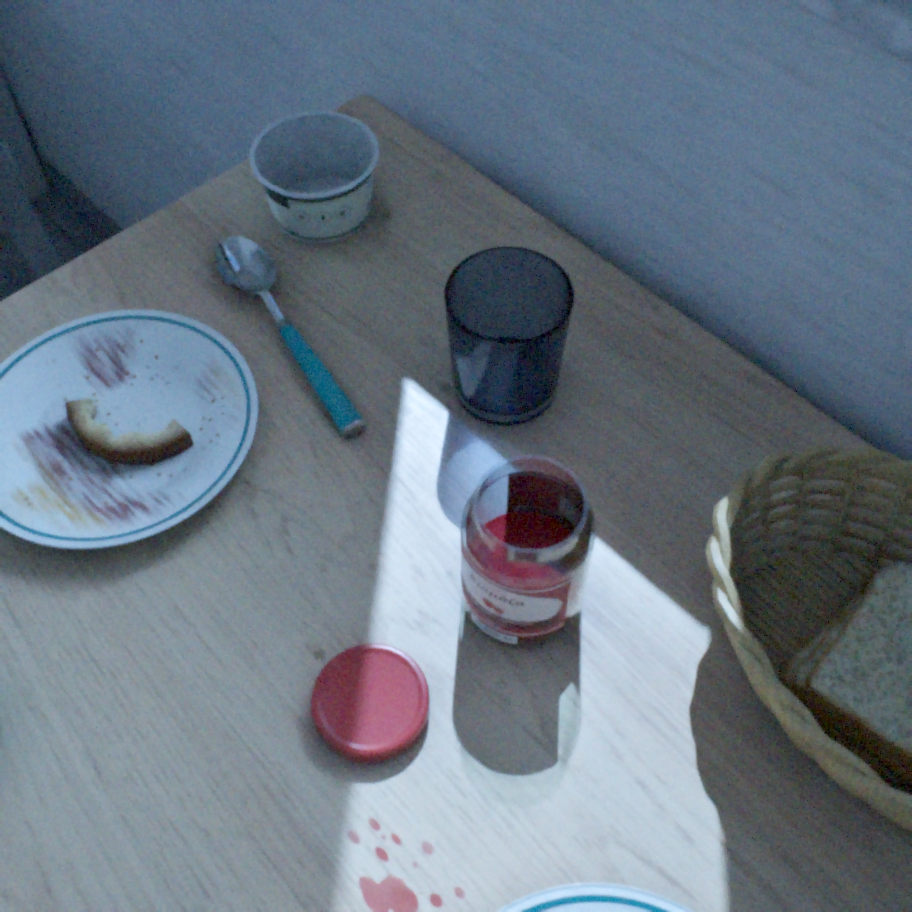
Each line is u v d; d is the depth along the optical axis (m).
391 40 0.864
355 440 0.694
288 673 0.602
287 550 0.648
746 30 0.598
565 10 0.695
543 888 0.536
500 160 0.849
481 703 0.592
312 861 0.544
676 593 0.630
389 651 0.596
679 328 0.747
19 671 0.604
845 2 0.517
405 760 0.574
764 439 0.693
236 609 0.625
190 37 1.142
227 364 0.707
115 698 0.594
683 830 0.552
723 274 0.732
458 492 0.671
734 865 0.542
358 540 0.651
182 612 0.624
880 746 0.537
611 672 0.602
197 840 0.550
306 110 1.043
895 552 0.624
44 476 0.671
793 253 0.671
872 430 0.712
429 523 0.658
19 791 0.565
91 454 0.681
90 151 1.650
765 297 0.714
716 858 0.544
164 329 0.726
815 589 0.625
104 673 0.603
